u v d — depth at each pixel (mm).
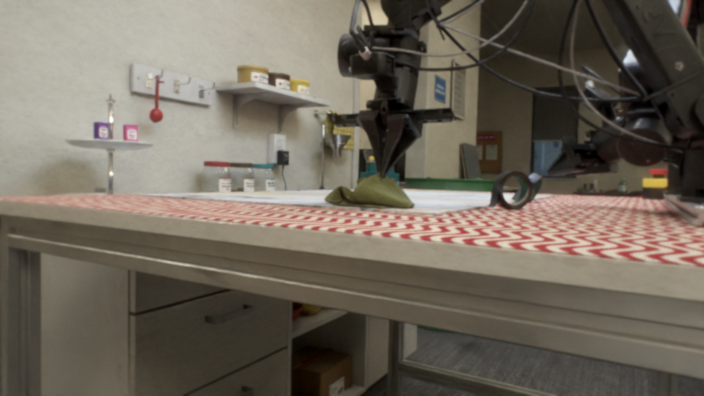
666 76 581
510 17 5413
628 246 319
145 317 972
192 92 1565
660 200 1215
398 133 633
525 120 7023
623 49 6392
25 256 675
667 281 259
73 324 1053
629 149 684
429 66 3384
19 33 1135
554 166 846
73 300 1051
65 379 1073
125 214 498
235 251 434
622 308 279
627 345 278
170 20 1501
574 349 292
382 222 445
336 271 379
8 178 1128
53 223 587
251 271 437
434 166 3590
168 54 1500
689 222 534
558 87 6805
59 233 581
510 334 312
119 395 979
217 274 446
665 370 269
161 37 1475
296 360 1757
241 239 416
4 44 1109
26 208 599
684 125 583
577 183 6703
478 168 4333
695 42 838
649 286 263
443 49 3652
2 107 1111
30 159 1167
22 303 676
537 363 2366
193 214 479
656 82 603
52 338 1095
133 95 1401
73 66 1247
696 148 625
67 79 1235
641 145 671
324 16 2241
